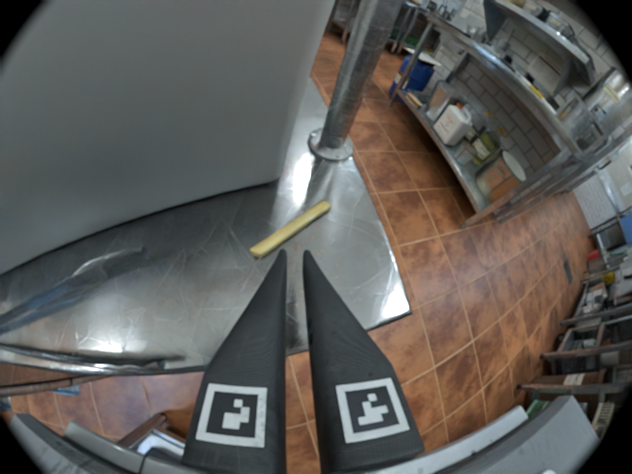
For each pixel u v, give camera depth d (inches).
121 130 2.72
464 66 47.06
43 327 3.29
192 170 4.69
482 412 29.39
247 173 5.74
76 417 16.07
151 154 3.62
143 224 5.49
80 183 3.08
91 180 3.22
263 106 3.76
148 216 5.62
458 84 52.47
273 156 5.45
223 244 5.76
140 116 2.71
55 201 2.93
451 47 46.11
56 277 4.06
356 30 3.76
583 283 55.84
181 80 2.52
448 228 46.71
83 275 3.96
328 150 7.57
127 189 4.13
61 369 3.06
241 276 5.51
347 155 7.71
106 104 2.12
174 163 4.20
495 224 51.99
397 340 34.26
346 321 2.24
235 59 2.58
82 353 3.55
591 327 27.95
